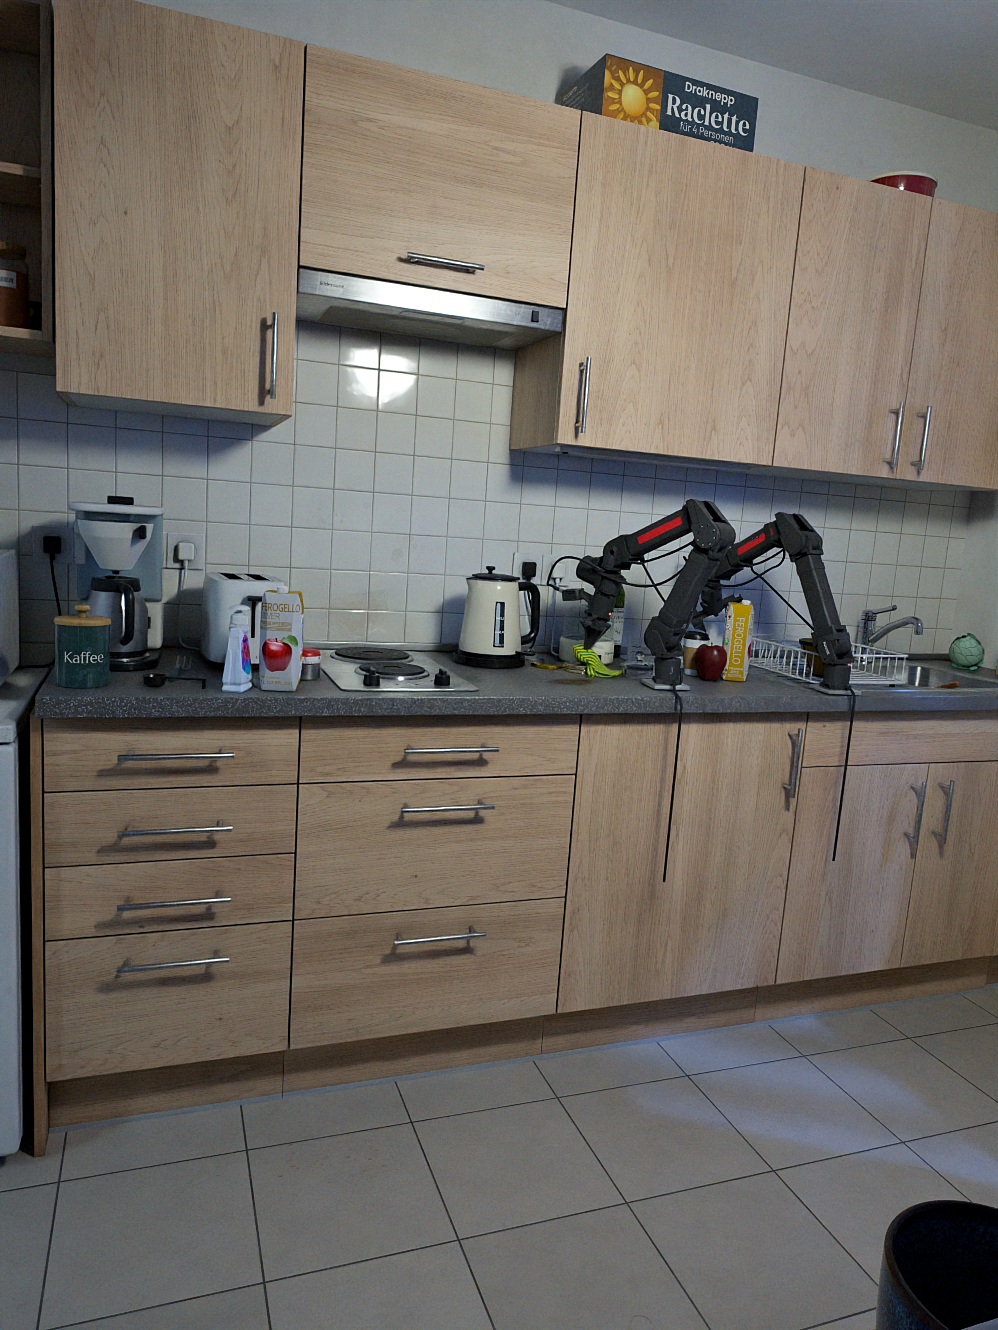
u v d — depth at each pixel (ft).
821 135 8.620
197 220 5.964
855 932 7.883
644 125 7.070
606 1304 5.000
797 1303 5.096
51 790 5.466
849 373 7.888
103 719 5.500
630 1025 7.487
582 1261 5.280
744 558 7.941
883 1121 6.763
